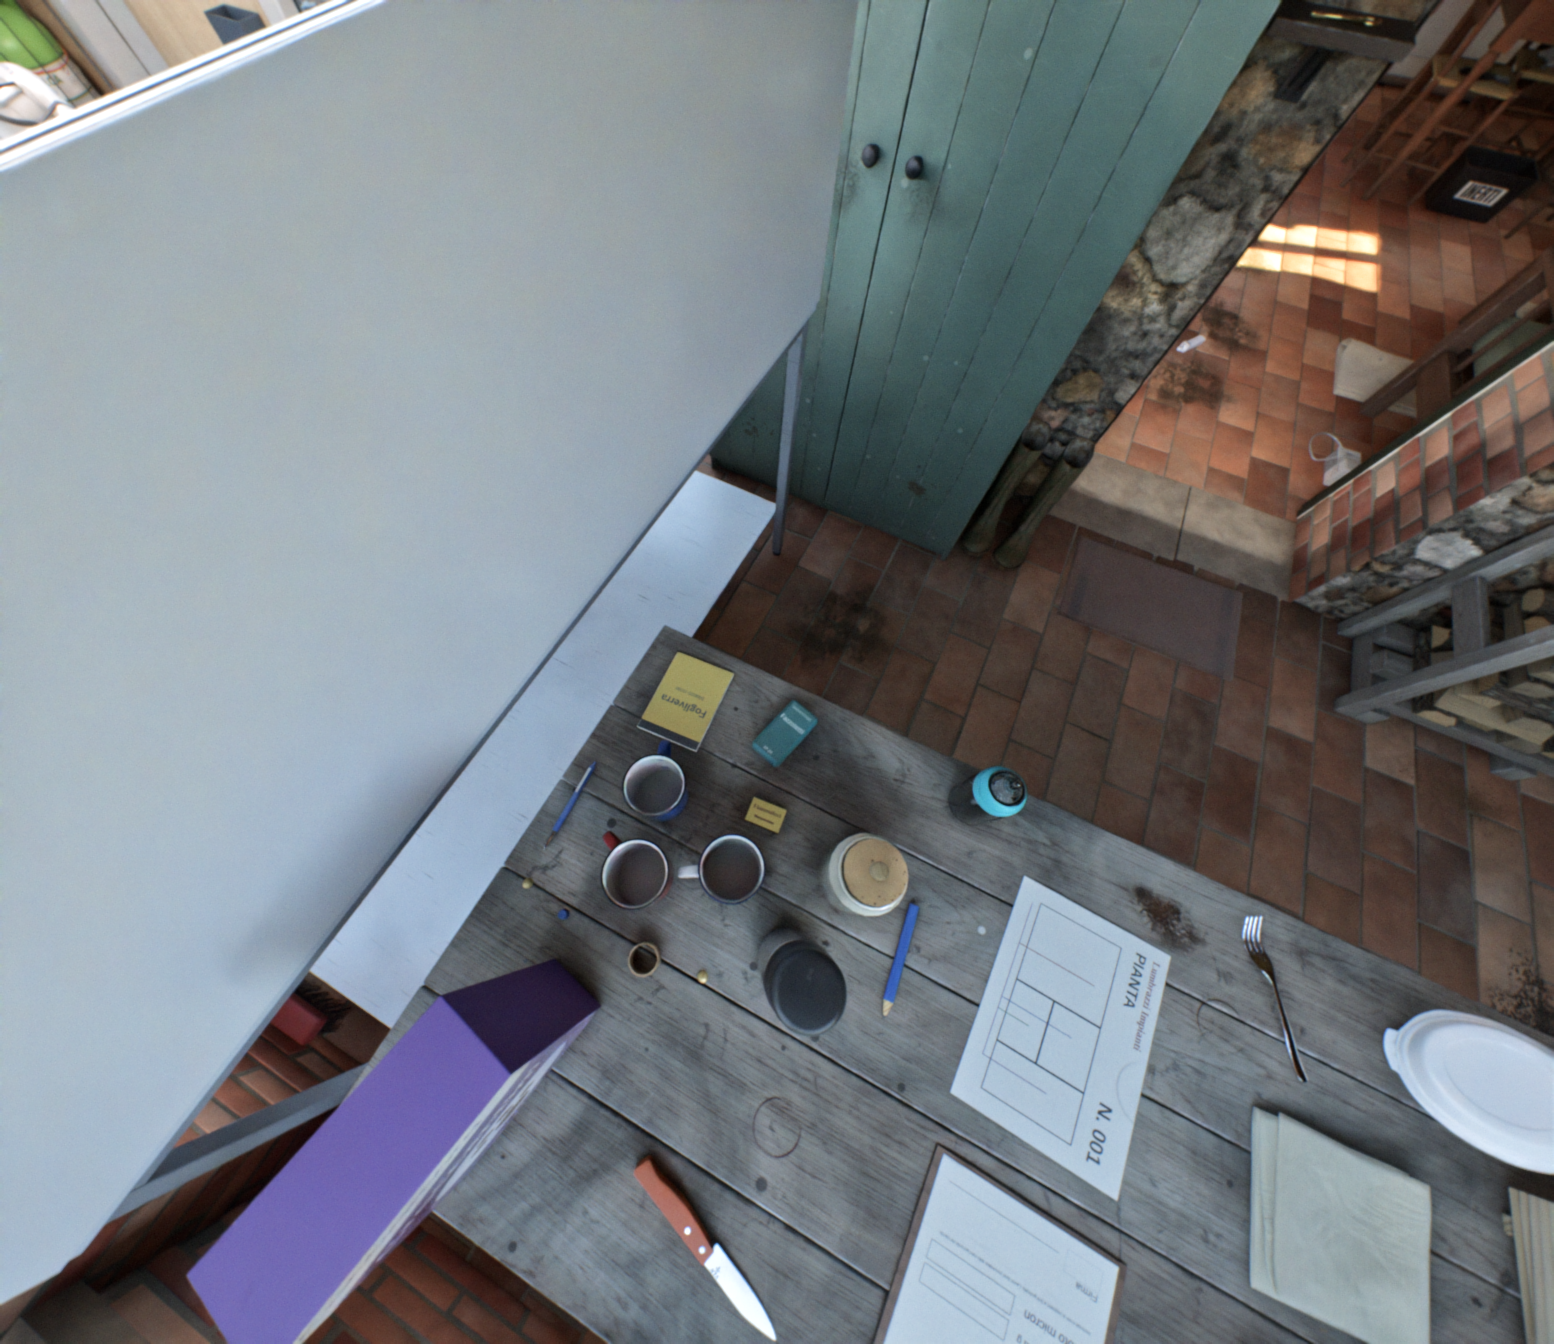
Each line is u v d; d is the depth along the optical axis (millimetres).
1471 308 2555
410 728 570
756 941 693
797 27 632
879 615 1775
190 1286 819
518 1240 570
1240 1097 634
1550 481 1272
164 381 284
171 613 333
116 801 352
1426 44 3352
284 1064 1109
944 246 1083
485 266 416
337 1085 811
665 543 1601
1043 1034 655
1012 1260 568
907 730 1613
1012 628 1765
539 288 470
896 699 1650
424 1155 382
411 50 316
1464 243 2791
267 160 282
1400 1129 624
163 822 385
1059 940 698
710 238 662
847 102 968
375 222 338
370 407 386
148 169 248
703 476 1715
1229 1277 569
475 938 688
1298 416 2218
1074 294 1050
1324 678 1711
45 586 278
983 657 1717
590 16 403
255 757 426
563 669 1422
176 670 349
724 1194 588
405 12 306
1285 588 1853
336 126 301
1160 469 2077
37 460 257
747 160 660
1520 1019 1323
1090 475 2055
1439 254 2743
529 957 680
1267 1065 648
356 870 594
